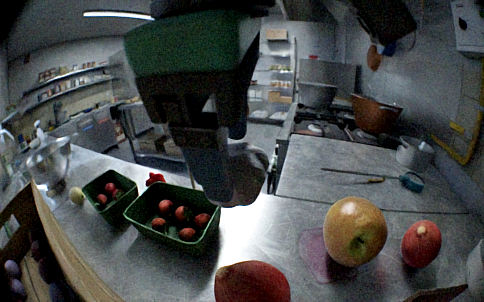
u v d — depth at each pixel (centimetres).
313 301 14.3
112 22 161.0
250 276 11.8
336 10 146.8
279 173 72.5
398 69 67.3
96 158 45.6
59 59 123.5
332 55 277.0
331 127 83.3
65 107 172.3
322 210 27.6
